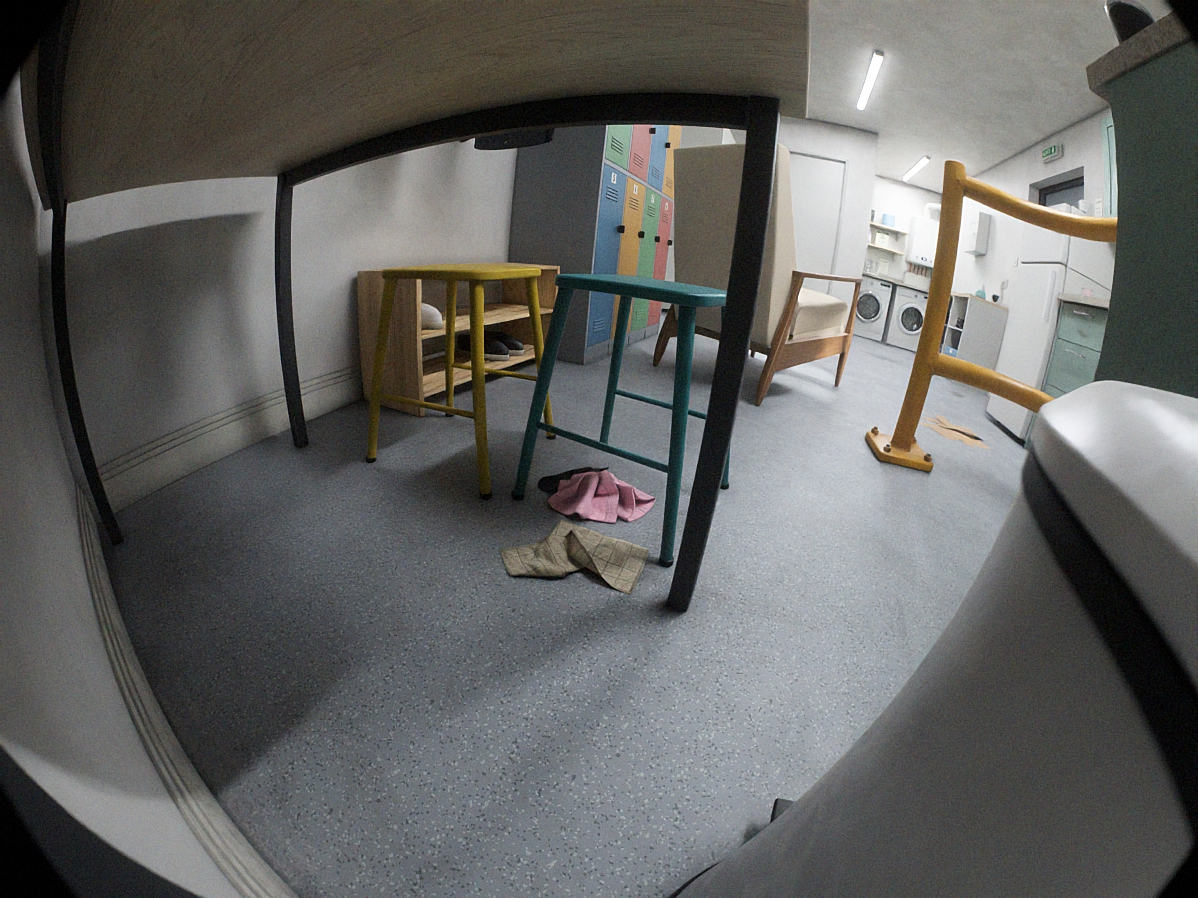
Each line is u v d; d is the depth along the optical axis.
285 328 0.855
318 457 0.958
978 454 1.528
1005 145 2.252
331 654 0.477
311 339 1.102
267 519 0.702
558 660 0.550
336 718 0.392
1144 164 0.114
